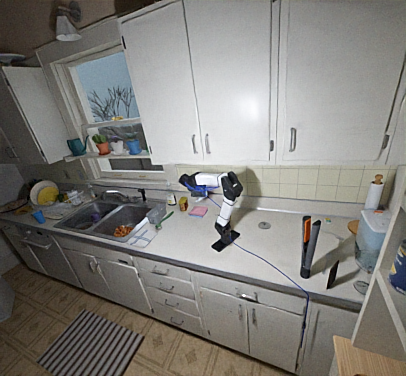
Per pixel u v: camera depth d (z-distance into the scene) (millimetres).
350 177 1161
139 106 1160
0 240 2600
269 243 1155
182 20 868
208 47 875
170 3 867
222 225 1137
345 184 1188
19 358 1664
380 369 631
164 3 876
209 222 1425
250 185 1437
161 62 984
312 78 781
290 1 709
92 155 1770
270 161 1002
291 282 916
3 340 1823
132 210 1843
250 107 916
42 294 2231
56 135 1843
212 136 1052
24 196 2809
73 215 1826
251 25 782
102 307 1975
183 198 1638
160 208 1633
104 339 1694
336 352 686
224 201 1049
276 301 1007
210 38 856
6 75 1501
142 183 1815
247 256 1092
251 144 990
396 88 703
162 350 1562
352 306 812
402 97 714
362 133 796
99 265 1639
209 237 1280
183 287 1288
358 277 890
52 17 1470
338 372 646
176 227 1429
